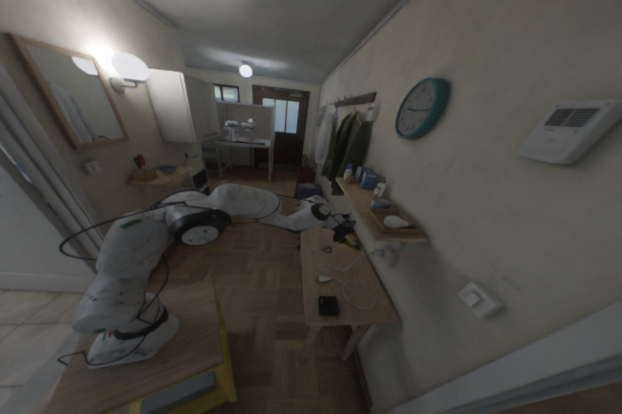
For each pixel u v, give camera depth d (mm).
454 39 646
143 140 1416
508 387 409
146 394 543
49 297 1355
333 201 2106
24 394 920
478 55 555
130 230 399
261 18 1364
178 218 407
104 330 425
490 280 474
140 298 497
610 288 301
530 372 376
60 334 1159
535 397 413
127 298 465
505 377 415
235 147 4465
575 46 362
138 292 498
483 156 516
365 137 1350
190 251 1911
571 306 340
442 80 667
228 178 3946
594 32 340
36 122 806
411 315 740
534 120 414
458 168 589
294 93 3872
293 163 4812
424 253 700
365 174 1057
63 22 880
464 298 498
